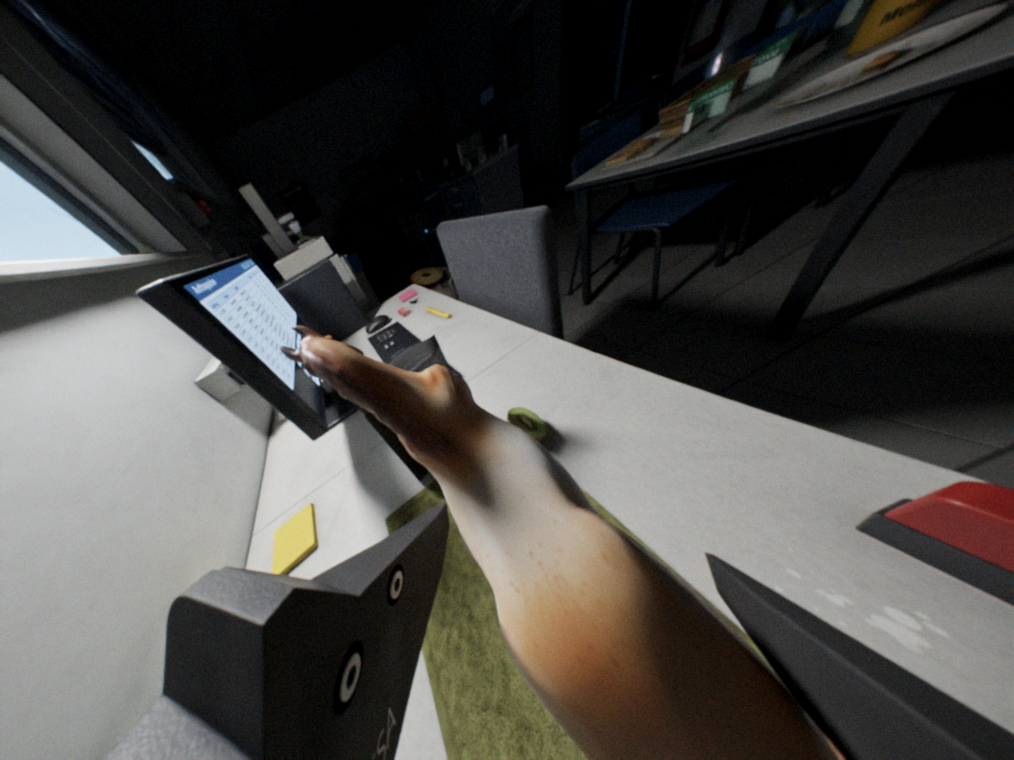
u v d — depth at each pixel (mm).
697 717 60
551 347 532
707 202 1957
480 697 255
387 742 66
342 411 656
